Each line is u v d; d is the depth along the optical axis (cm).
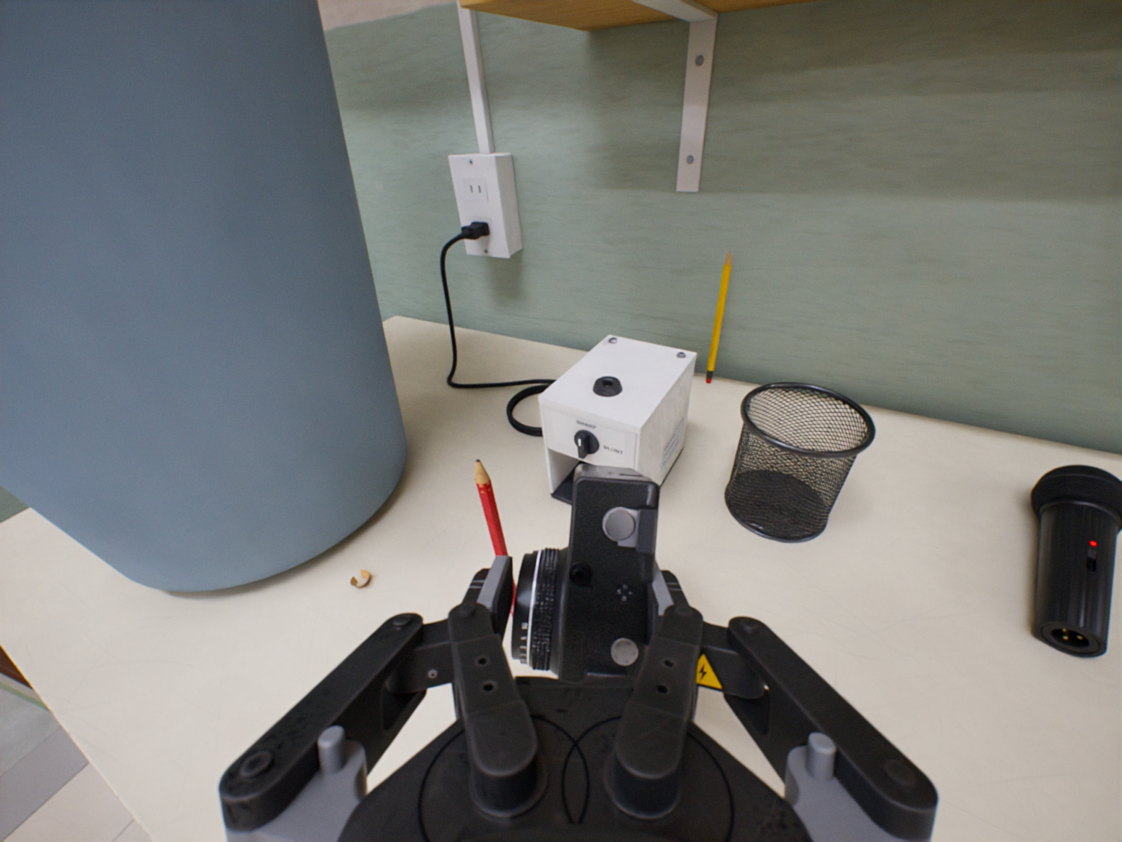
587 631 15.3
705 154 44.1
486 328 72.4
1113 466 39.2
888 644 28.0
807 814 8.1
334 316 28.8
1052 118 32.3
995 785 22.0
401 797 7.8
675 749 7.8
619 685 10.6
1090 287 36.5
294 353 26.7
